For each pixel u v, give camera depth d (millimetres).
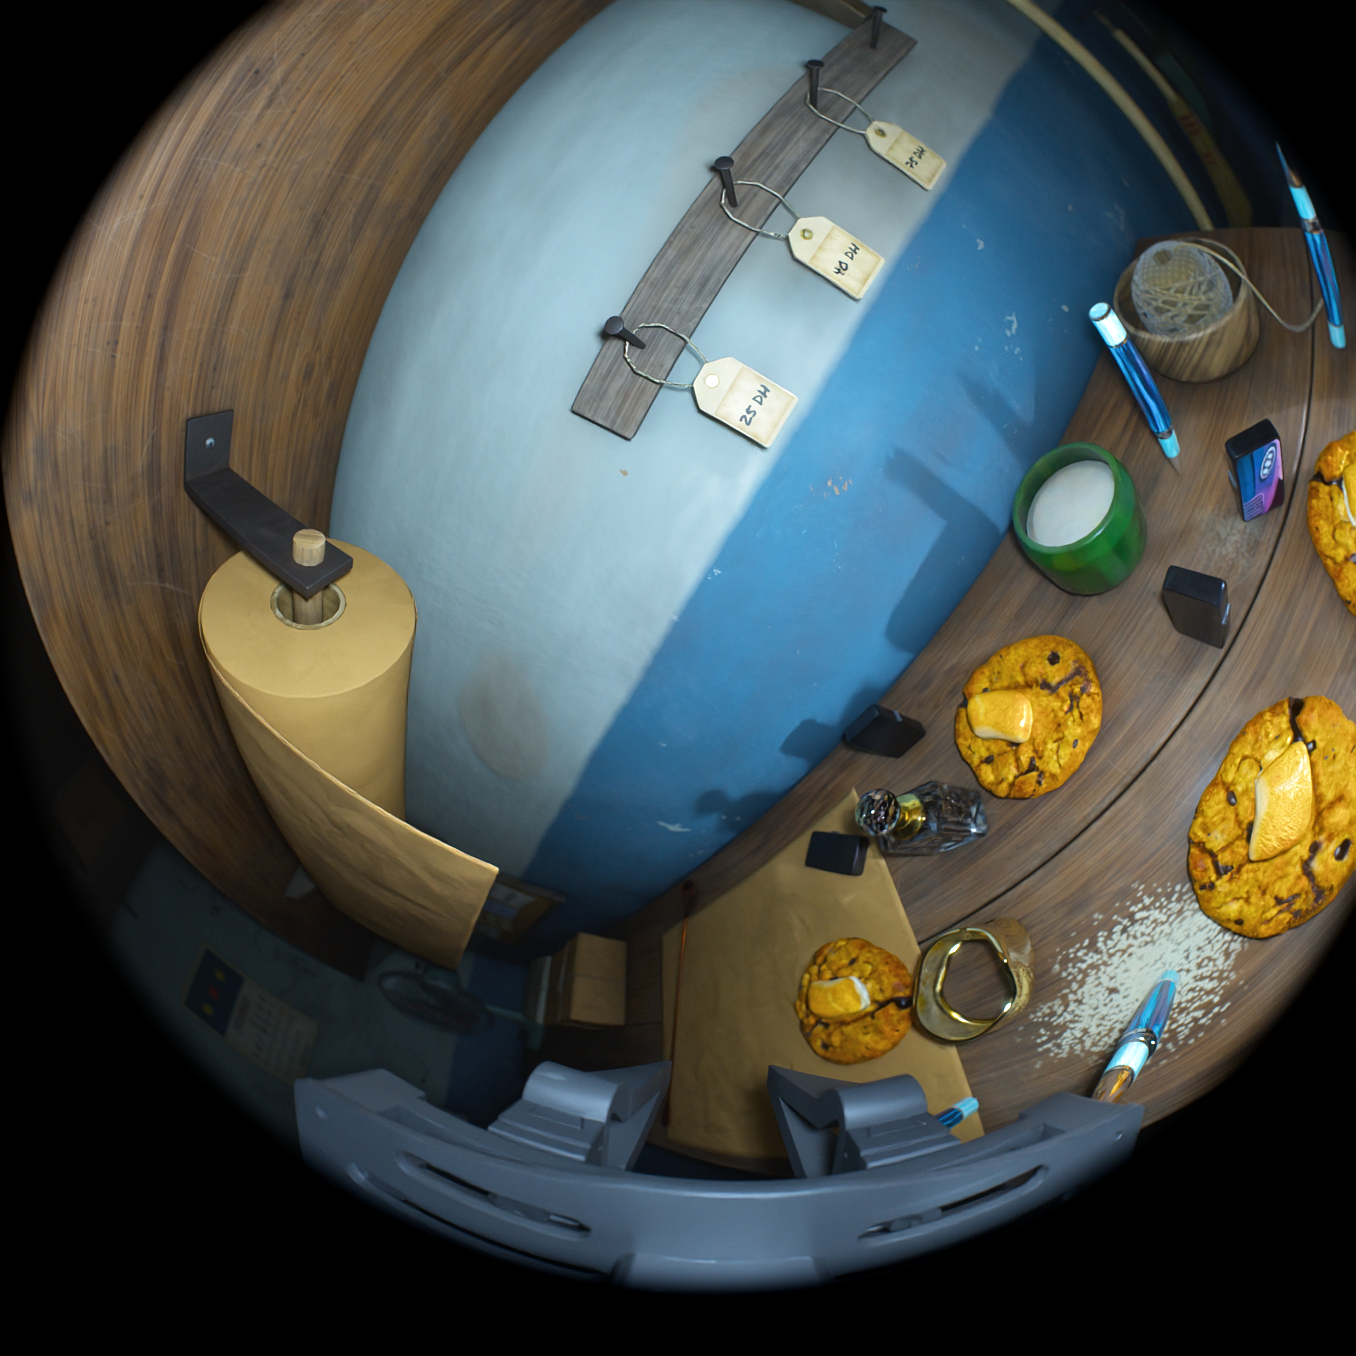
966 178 161
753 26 105
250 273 66
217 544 116
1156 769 101
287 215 65
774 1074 64
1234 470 75
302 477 180
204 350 63
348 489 228
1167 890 61
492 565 261
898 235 185
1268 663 59
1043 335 209
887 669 316
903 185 169
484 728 322
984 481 255
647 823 386
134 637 55
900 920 183
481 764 343
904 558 276
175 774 77
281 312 100
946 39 90
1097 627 168
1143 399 113
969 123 136
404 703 169
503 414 222
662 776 353
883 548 272
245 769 158
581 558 263
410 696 306
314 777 87
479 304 191
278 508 120
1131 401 174
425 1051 351
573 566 265
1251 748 51
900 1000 131
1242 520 87
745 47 117
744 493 252
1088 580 160
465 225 166
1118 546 138
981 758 192
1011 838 157
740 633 292
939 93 126
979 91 117
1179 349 107
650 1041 267
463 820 389
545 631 284
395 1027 365
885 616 295
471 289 186
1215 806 57
